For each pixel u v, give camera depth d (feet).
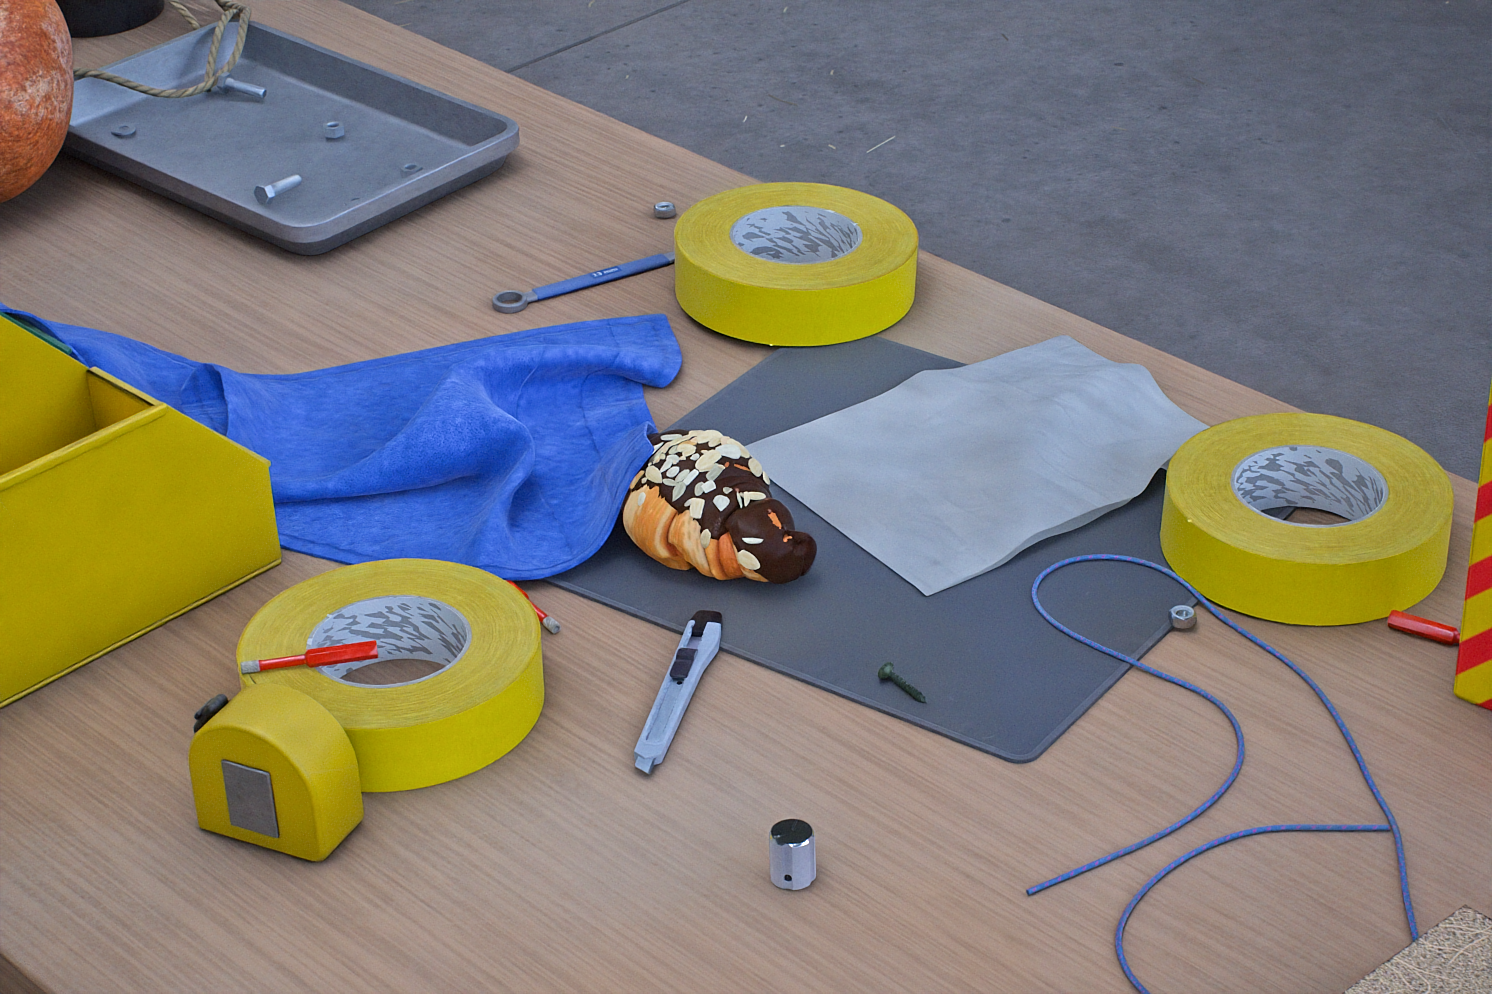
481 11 14.437
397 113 6.795
